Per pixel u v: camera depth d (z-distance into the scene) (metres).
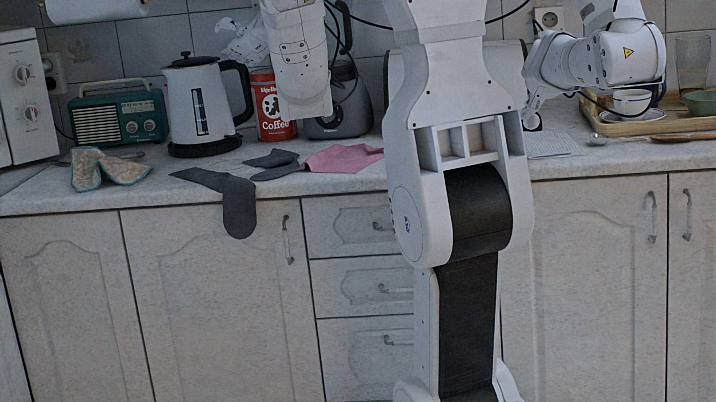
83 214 1.909
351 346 1.948
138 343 1.994
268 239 1.885
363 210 1.847
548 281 1.855
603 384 1.916
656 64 1.280
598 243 1.819
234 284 1.926
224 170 1.952
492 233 1.420
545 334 1.893
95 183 1.925
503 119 1.468
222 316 1.953
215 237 1.900
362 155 1.949
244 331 1.959
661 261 1.818
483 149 1.473
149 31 2.373
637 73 1.283
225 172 1.902
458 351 1.555
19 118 2.129
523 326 1.892
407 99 1.395
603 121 2.007
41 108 2.160
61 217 1.916
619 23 1.281
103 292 1.967
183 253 1.918
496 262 1.499
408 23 1.367
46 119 2.172
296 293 1.918
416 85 1.396
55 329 2.004
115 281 1.951
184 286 1.939
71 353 2.020
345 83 2.095
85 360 2.022
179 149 2.093
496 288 1.527
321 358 1.962
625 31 1.279
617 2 1.286
